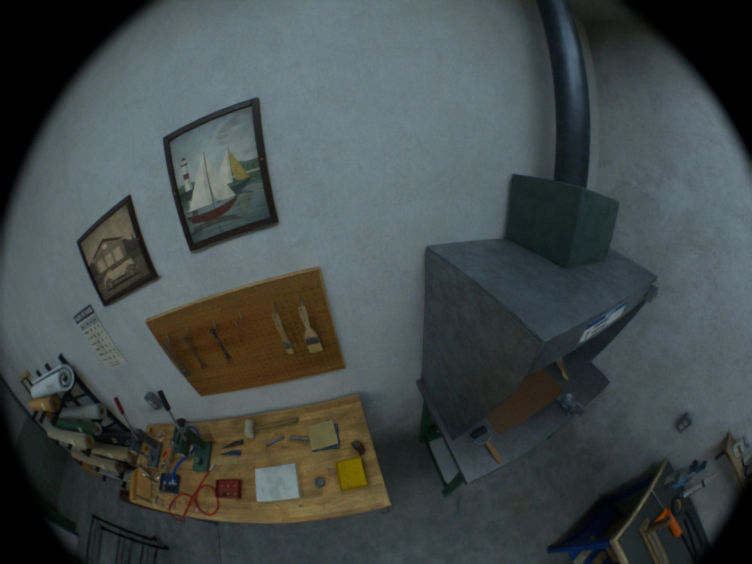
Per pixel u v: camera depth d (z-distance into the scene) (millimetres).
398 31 314
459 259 680
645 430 677
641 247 679
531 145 658
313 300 801
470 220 814
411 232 783
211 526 967
